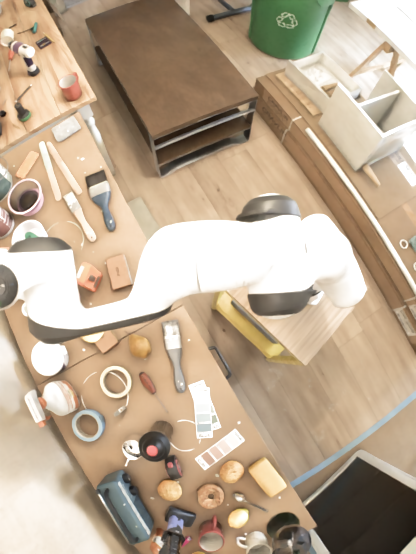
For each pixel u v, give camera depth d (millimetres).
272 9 1859
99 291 1101
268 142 2105
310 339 1158
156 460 811
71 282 549
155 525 936
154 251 494
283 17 1884
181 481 977
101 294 1099
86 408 1017
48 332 526
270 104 1972
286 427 1736
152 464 986
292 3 1746
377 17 1544
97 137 1611
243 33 2346
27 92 1293
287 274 557
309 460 1695
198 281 510
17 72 1324
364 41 2410
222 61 1720
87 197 1172
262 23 2035
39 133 1231
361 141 1607
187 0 2166
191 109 1633
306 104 1870
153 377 1048
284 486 942
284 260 556
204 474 985
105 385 1024
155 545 828
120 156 2050
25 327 1065
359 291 808
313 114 1855
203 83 1676
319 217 849
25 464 739
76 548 685
